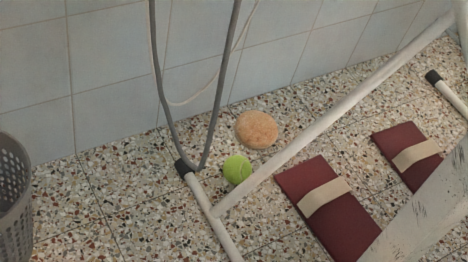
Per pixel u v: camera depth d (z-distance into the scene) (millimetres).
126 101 1169
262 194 1247
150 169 1232
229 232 1172
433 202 487
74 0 894
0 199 1070
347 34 1425
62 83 1028
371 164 1361
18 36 893
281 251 1167
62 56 976
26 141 1104
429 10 1555
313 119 1418
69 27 933
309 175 1289
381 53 1610
